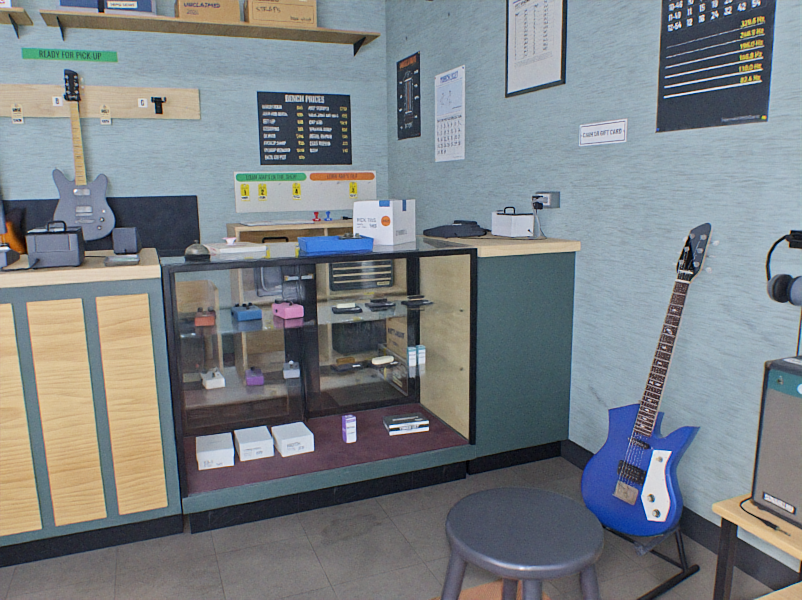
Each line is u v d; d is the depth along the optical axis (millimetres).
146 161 3790
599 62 2313
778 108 1676
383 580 1897
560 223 2617
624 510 1901
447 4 3367
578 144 2466
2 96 3436
